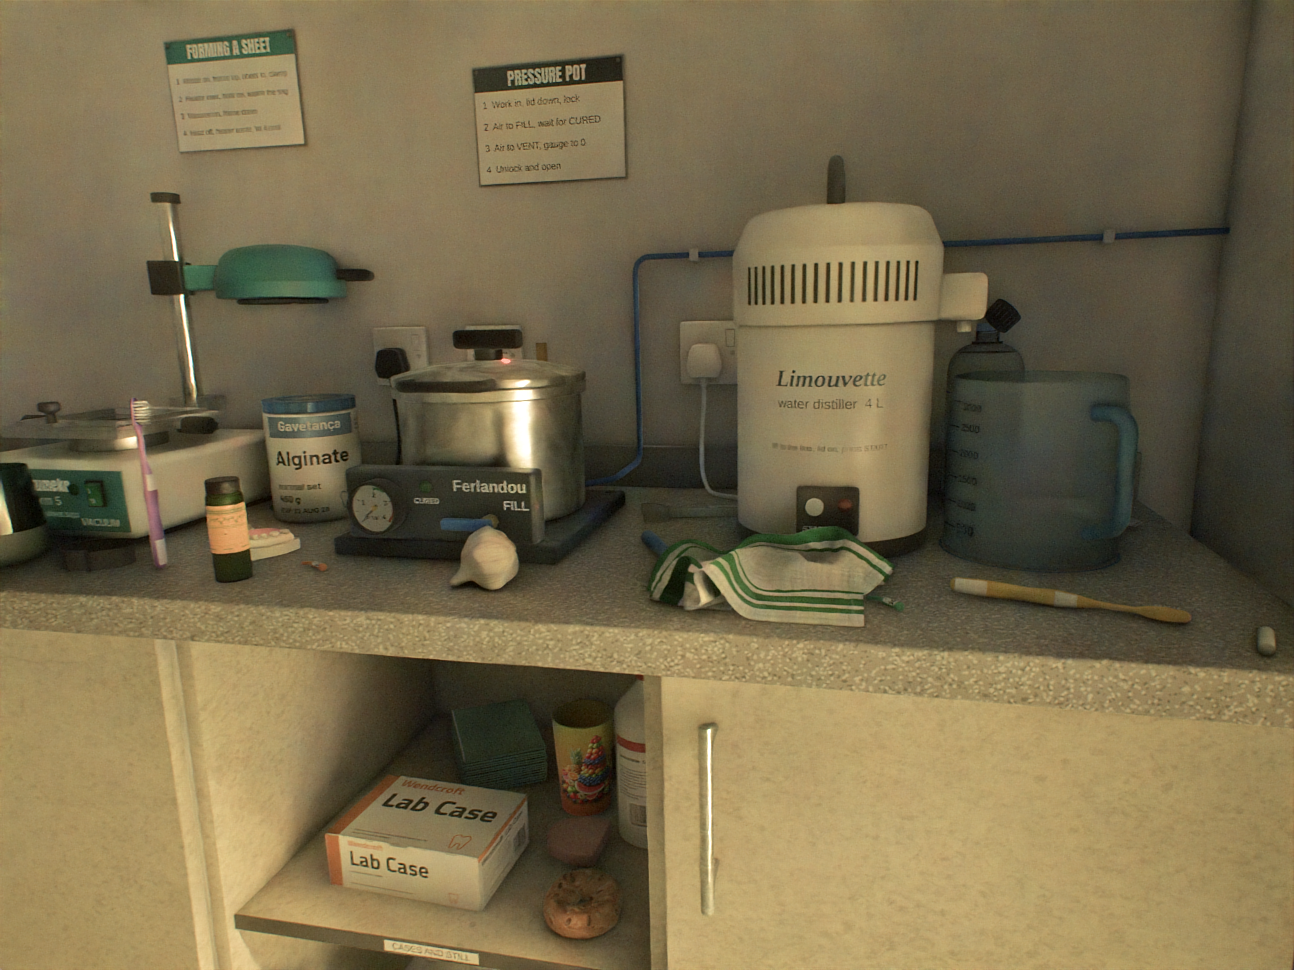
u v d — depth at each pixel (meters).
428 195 1.219
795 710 0.705
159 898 0.913
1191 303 1.028
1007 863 0.690
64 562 0.874
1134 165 1.013
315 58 1.217
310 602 0.763
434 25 1.169
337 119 1.228
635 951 0.864
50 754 0.907
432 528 0.878
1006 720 0.666
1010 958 0.706
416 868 0.939
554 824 1.038
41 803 0.924
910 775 0.693
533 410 0.910
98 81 1.302
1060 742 0.660
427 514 0.876
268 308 1.315
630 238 1.165
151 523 0.868
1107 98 1.006
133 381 1.399
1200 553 0.846
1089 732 0.653
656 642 0.678
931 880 0.708
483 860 0.926
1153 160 1.008
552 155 1.164
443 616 0.720
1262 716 0.585
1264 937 0.655
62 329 1.409
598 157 1.150
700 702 0.723
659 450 1.204
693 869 0.758
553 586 0.790
